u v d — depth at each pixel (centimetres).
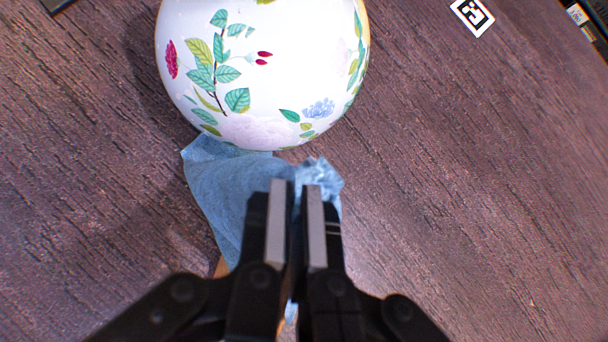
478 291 41.5
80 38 34.8
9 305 28.5
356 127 41.2
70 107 33.4
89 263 31.3
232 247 30.9
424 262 40.3
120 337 7.0
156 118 35.5
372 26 44.7
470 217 43.1
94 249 31.6
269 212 10.9
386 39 44.9
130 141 34.4
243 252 10.1
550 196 47.7
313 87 24.2
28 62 32.9
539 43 53.6
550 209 47.2
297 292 10.7
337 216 12.0
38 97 32.6
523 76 50.8
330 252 10.8
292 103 24.5
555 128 50.6
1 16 32.8
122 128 34.4
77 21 35.0
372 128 41.8
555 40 55.2
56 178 31.8
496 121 47.3
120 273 31.9
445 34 47.9
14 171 30.8
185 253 33.8
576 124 52.4
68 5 34.6
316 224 11.0
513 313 42.3
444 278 40.6
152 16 37.4
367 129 41.6
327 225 11.6
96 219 32.2
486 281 42.0
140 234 33.0
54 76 33.4
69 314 29.9
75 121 33.3
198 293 8.3
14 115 31.7
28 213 30.5
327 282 9.3
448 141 44.3
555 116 51.2
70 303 30.1
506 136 47.3
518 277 43.5
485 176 44.9
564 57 55.0
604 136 54.3
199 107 25.3
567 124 51.7
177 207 34.4
